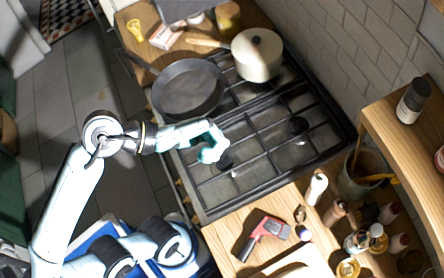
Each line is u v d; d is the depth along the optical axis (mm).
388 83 762
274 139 1115
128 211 2015
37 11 3101
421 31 546
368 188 827
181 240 1130
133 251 886
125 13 1484
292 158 1078
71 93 2502
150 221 1045
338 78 1024
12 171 2054
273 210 999
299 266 895
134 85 2431
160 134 598
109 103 2394
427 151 511
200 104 1157
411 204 882
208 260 1237
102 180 2130
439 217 458
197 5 318
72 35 2836
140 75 1291
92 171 563
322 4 877
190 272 1215
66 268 698
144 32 1399
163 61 1306
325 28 939
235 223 997
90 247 814
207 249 1247
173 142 606
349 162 960
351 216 955
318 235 947
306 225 965
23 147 2354
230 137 1139
